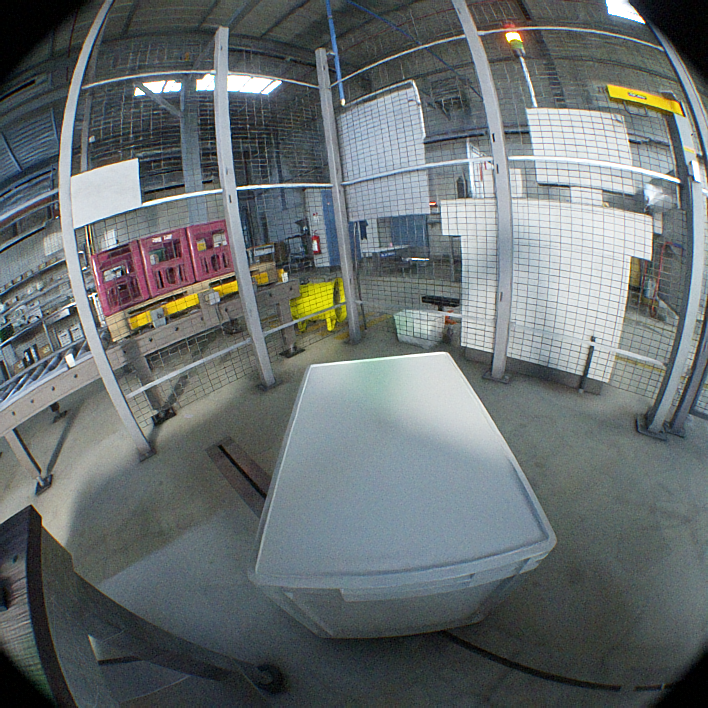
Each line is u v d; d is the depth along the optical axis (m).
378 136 1.281
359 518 0.350
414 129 1.101
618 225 0.740
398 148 1.216
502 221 1.041
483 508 0.331
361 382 0.681
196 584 0.566
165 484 0.931
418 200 1.335
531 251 1.101
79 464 0.995
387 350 1.866
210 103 4.817
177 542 0.693
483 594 0.339
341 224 1.682
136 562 0.588
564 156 0.773
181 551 0.663
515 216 1.078
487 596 0.349
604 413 0.976
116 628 0.112
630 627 0.218
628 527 0.489
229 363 1.983
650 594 0.259
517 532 0.284
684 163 0.277
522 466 0.855
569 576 0.456
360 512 0.359
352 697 0.305
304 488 0.407
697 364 0.558
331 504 0.376
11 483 0.713
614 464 0.722
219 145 0.994
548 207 0.946
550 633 0.338
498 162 0.916
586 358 1.087
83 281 0.744
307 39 3.013
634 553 0.405
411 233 6.328
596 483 0.687
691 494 0.420
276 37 2.740
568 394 1.162
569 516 0.622
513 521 0.300
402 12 2.161
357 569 0.281
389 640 0.438
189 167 2.351
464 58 3.172
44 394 0.805
